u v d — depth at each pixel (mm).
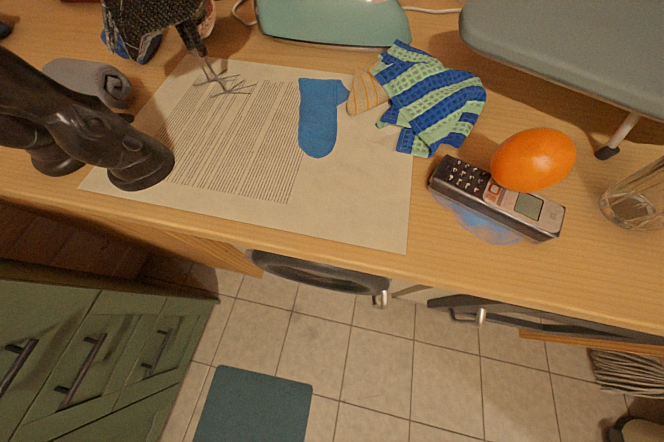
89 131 199
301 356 974
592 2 282
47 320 412
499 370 948
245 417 883
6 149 294
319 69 361
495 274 221
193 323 871
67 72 279
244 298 1077
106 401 561
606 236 237
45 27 423
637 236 237
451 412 890
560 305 209
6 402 378
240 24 421
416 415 887
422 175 272
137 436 695
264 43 394
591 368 949
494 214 231
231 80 347
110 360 559
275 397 910
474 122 294
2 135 220
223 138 298
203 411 894
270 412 890
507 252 230
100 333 521
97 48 391
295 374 947
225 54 380
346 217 247
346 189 262
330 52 381
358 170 274
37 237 731
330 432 866
